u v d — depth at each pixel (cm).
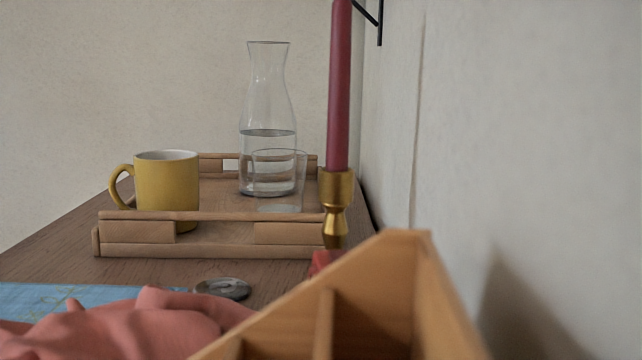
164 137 114.3
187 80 111.7
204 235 66.9
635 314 15.3
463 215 33.7
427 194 44.6
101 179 116.3
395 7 65.7
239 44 110.1
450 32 38.0
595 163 17.8
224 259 61.2
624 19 16.2
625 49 16.1
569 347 19.2
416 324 25.3
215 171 98.6
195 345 37.3
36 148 114.6
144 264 59.0
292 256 61.5
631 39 15.8
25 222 118.3
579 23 19.1
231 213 60.3
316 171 99.4
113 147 114.7
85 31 109.3
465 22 34.1
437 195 41.0
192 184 66.7
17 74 111.1
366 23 105.5
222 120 113.6
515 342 24.4
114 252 60.6
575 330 18.8
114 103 112.6
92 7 108.3
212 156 97.9
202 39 109.8
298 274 57.5
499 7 27.7
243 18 109.0
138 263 59.3
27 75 111.2
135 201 73.7
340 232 48.9
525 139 23.9
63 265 58.0
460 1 35.4
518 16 25.0
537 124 22.6
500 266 26.7
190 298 42.0
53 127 113.7
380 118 78.9
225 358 25.5
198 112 113.2
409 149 53.8
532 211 22.9
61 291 51.3
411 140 52.7
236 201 83.3
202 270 57.8
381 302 26.8
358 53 110.7
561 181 20.3
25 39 109.5
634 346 15.3
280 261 61.1
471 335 16.1
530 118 23.4
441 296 19.4
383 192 73.4
